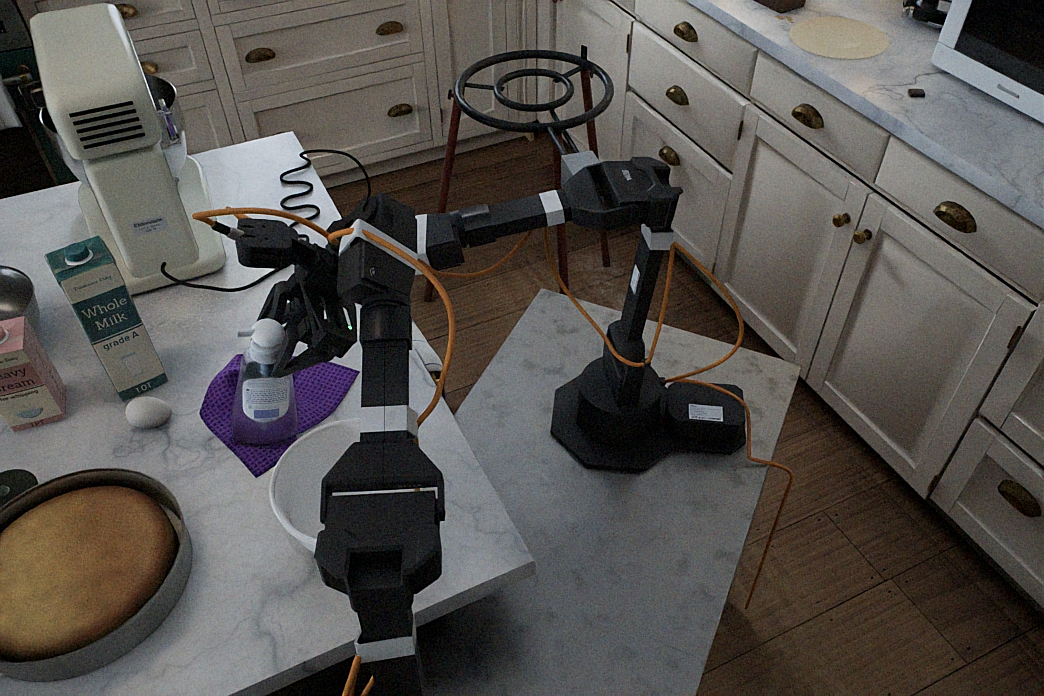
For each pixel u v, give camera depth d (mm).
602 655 1056
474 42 2987
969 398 1789
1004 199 1538
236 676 901
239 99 2737
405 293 789
